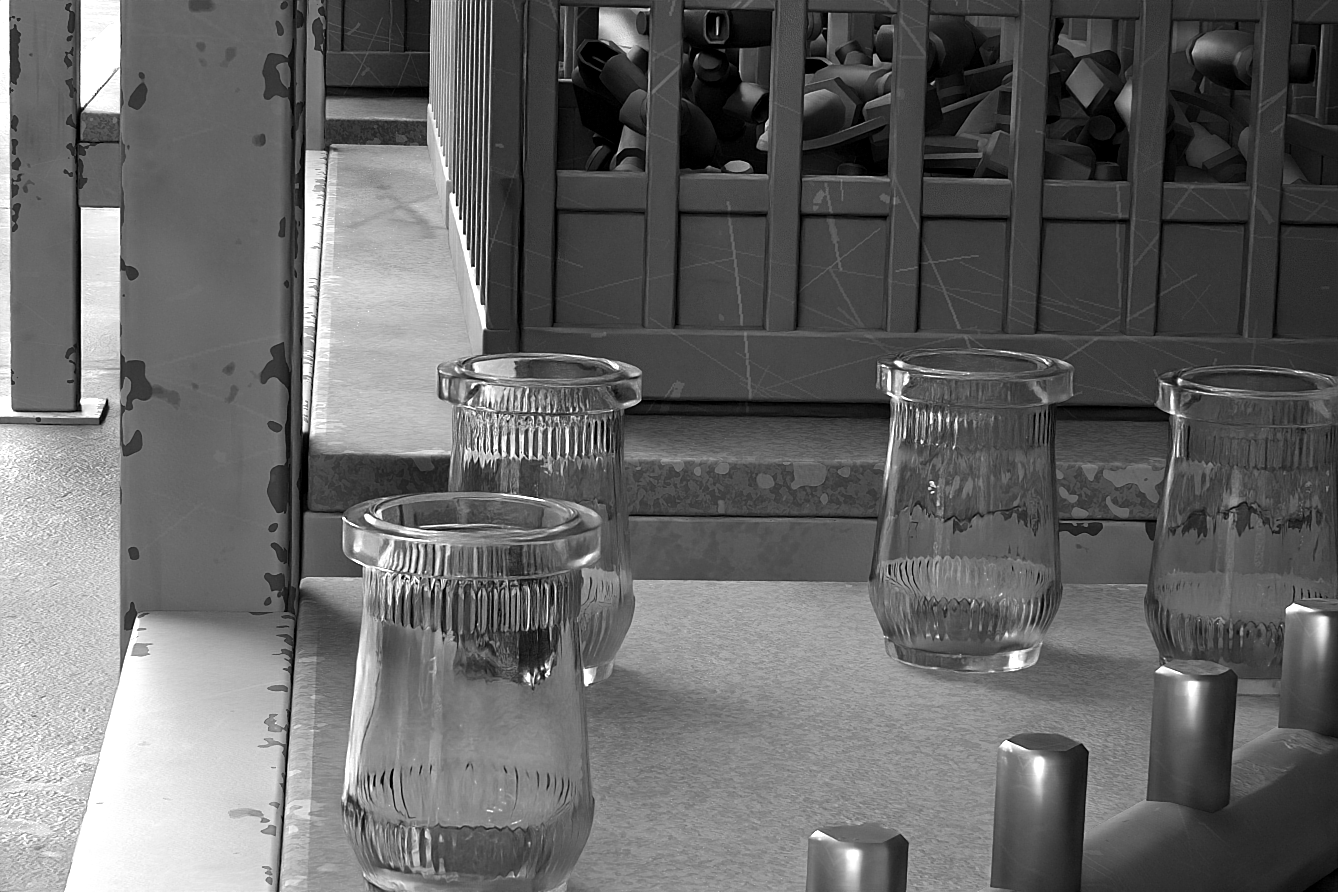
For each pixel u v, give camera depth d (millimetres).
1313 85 1372
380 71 2240
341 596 842
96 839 641
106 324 2505
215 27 800
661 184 1078
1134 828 568
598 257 1088
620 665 782
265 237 810
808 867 485
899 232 1088
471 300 1179
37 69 2080
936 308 1101
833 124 1205
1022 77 1082
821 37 1645
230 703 740
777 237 1085
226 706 737
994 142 1128
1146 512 1050
